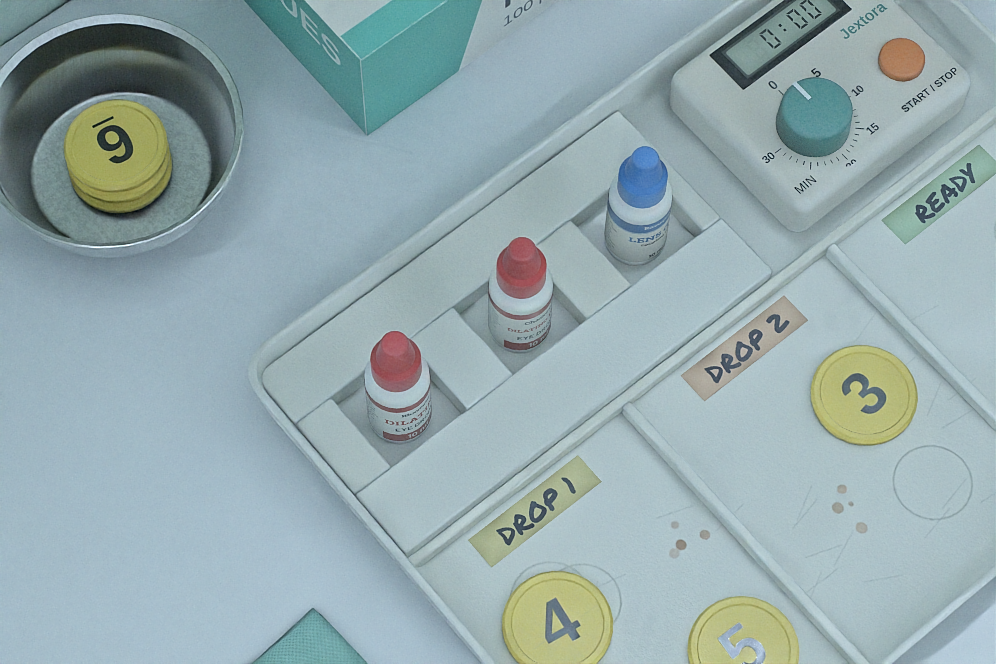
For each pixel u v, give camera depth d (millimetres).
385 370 841
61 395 898
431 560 870
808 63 921
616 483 882
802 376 899
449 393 887
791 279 912
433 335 891
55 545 875
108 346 906
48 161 935
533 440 875
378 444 887
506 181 913
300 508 881
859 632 860
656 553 871
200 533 877
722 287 900
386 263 895
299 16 919
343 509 881
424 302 897
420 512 864
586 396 882
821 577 868
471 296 902
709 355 902
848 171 904
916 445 888
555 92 950
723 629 857
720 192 929
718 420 892
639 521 876
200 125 940
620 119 928
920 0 955
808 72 919
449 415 892
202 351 906
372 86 913
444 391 891
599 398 882
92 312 912
